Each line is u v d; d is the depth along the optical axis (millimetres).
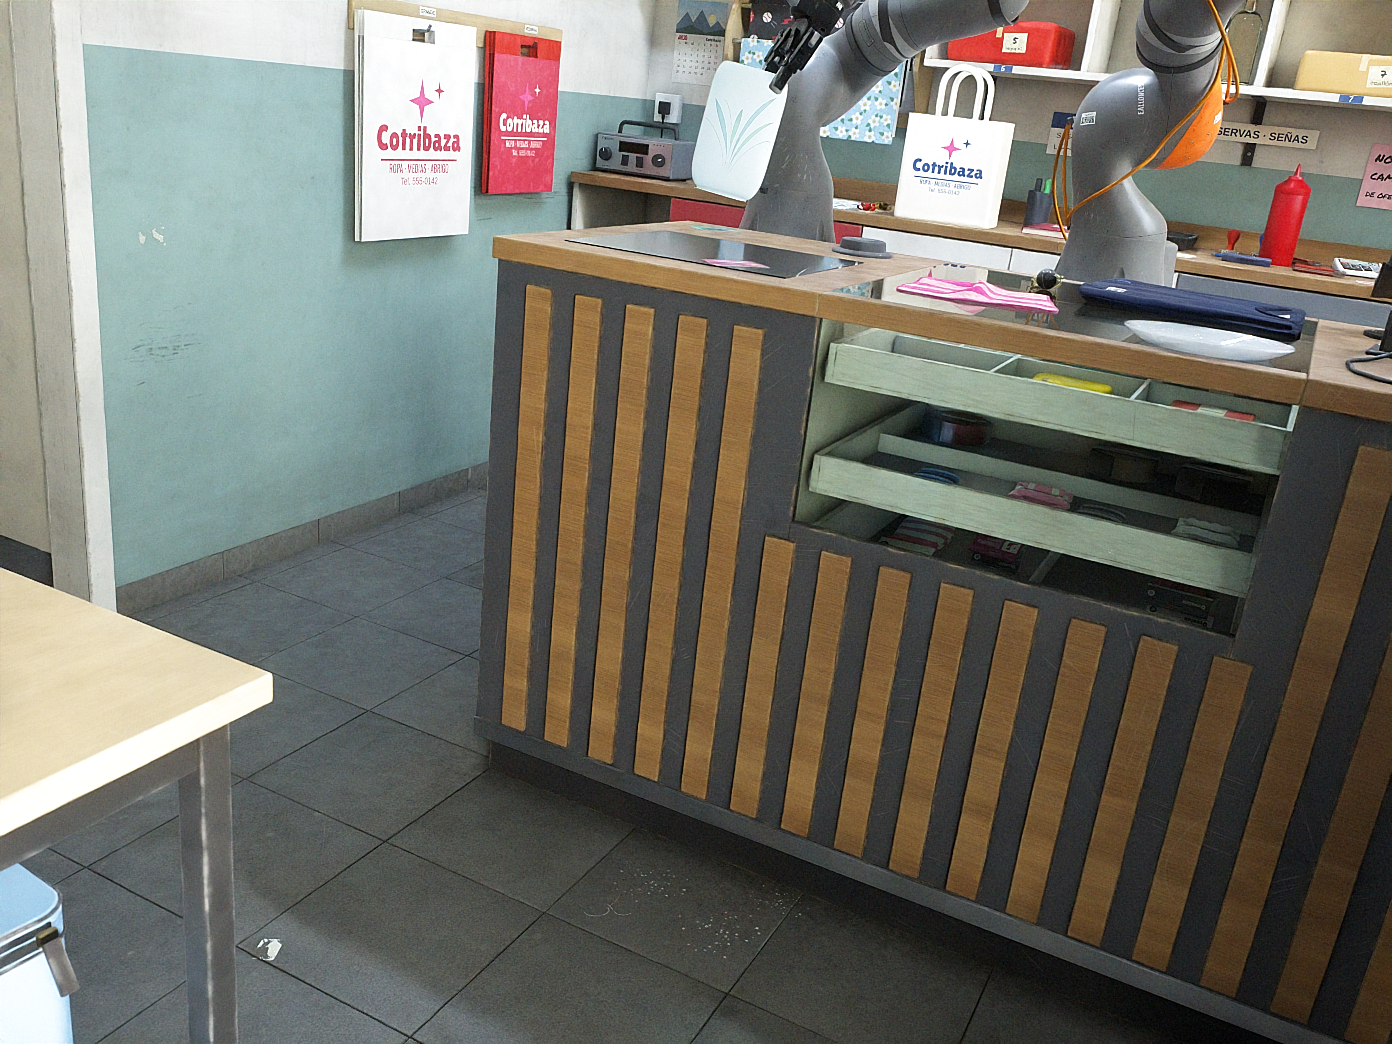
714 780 1856
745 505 1711
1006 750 1612
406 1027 1535
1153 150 2123
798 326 1606
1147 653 1493
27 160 2208
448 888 1804
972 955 1770
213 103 2430
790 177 2431
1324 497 1365
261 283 2654
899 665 1662
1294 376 1340
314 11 2601
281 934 1673
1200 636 1466
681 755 1874
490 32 3077
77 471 2367
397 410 3166
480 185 3245
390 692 2349
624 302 1719
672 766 1887
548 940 1718
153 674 795
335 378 2931
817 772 1759
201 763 803
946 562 1598
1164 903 1564
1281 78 3064
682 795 1885
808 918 1825
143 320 2407
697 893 1854
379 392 3086
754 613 1749
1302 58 2829
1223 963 1548
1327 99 2808
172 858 1804
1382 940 1449
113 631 846
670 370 1712
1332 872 1456
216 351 2589
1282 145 3099
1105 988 1685
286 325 2749
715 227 2224
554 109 3365
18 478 2494
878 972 1726
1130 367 1416
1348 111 3022
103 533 2433
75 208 2208
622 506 1798
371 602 2731
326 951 1650
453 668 2470
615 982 1651
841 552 1660
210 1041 880
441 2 2942
